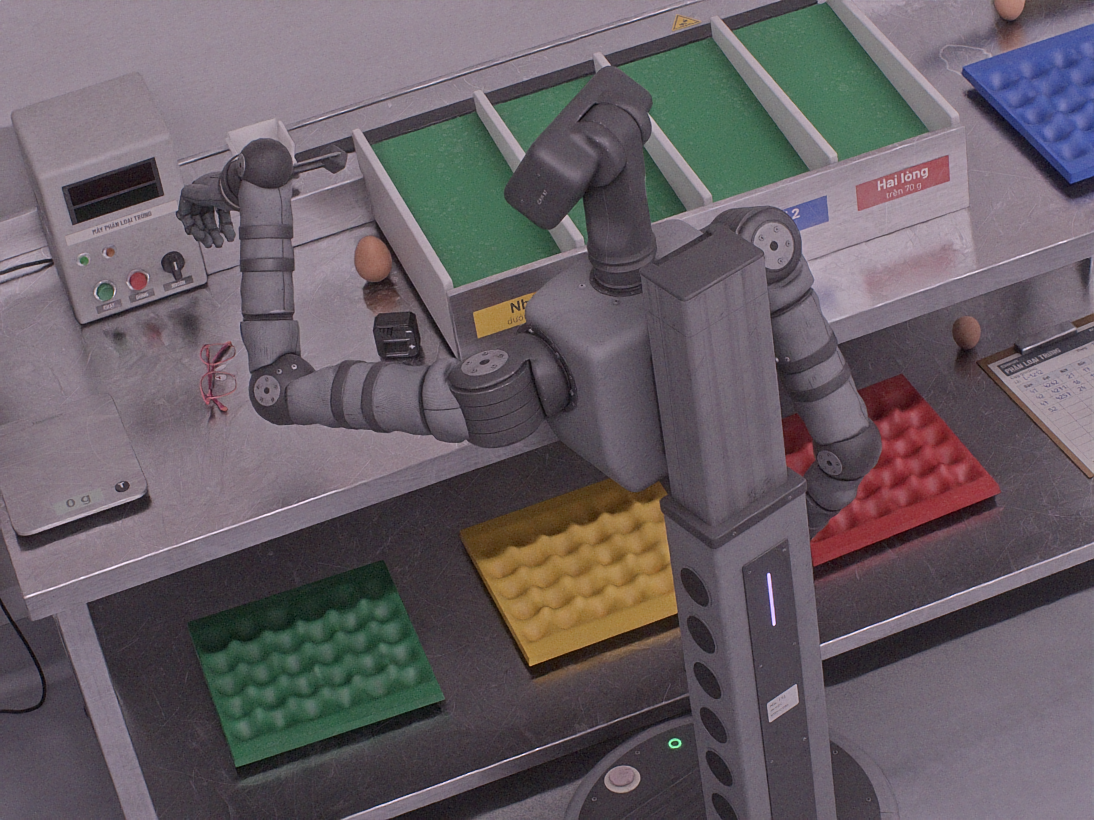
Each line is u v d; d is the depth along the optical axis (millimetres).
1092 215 3565
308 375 3178
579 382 3082
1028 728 3992
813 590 3267
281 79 3911
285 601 4045
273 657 3953
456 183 3650
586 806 3699
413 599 4052
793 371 3268
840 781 3670
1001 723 4007
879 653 4150
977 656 4116
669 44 3859
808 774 3427
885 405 4204
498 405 3057
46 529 3350
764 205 3496
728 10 3914
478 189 3637
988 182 3649
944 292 3510
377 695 3904
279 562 4153
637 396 3092
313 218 3732
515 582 4024
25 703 4316
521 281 3433
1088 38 3830
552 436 3421
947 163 3559
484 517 4168
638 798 3697
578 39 3944
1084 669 4065
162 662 4021
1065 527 3979
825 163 3529
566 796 4017
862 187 3534
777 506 3151
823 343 3261
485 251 3550
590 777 3740
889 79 3708
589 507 4121
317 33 3889
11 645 4306
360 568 4078
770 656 3269
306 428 3451
